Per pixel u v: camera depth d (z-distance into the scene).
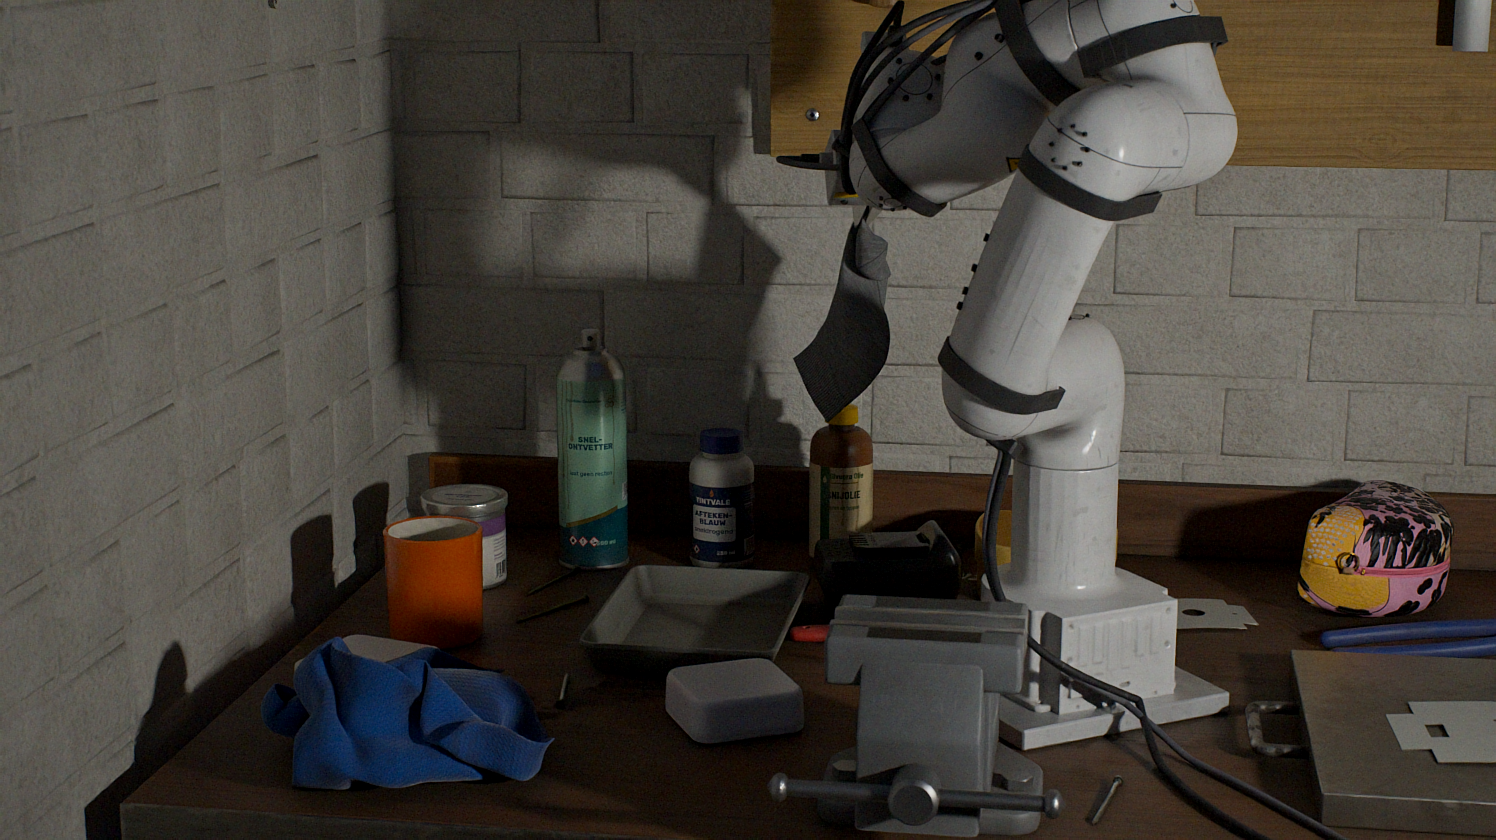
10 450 1.442
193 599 1.745
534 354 2.216
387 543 1.856
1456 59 1.995
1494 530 2.077
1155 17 1.576
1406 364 2.084
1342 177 2.055
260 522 1.876
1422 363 2.081
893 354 2.157
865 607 1.491
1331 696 1.687
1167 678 1.709
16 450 1.450
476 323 2.216
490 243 2.196
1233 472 2.131
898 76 1.713
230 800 1.554
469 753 1.557
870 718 1.420
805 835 1.497
